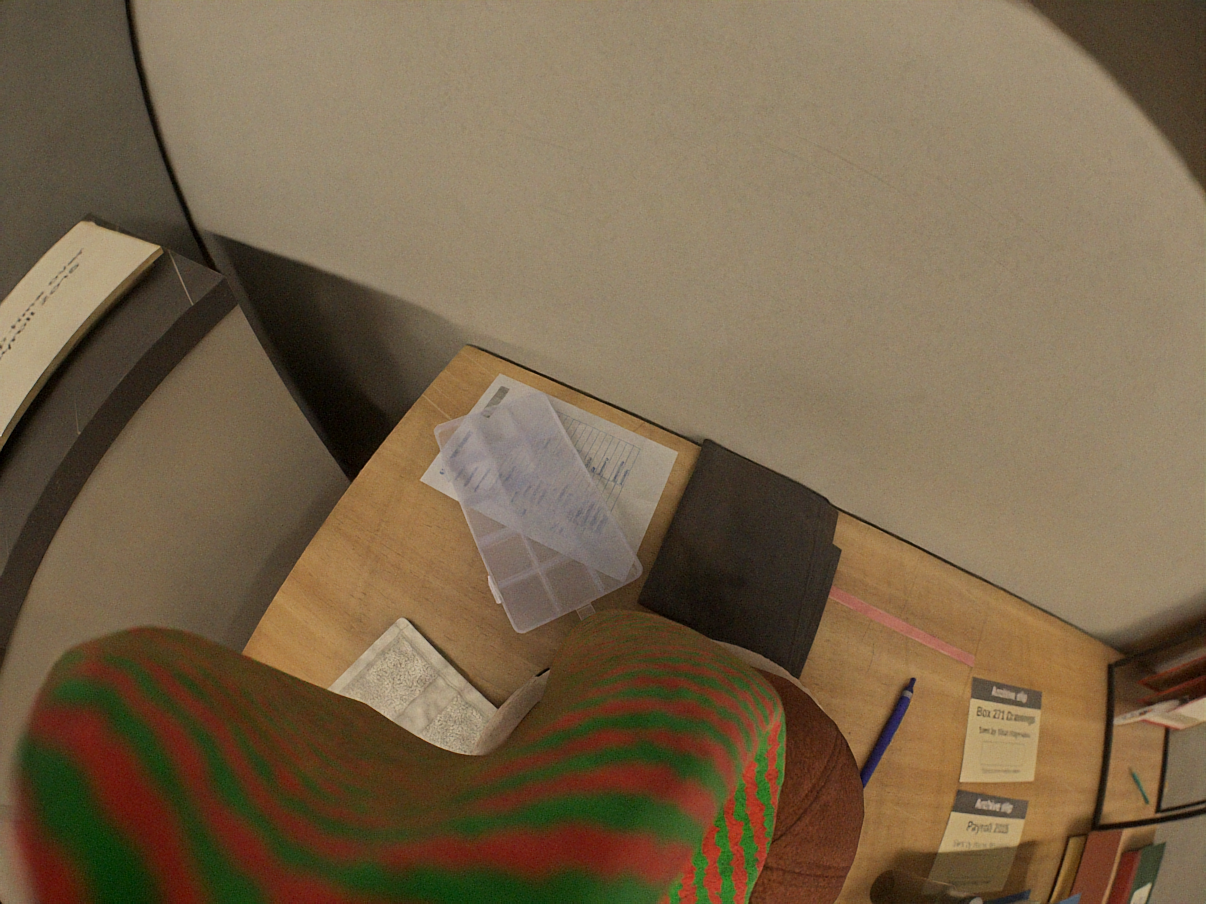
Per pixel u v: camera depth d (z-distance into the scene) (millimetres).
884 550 359
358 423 773
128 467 164
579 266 307
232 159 325
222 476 250
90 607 138
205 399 215
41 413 116
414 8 173
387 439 342
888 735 258
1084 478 226
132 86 211
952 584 349
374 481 320
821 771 135
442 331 435
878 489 353
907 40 115
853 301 239
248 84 237
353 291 441
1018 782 233
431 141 258
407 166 282
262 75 228
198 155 333
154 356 162
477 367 396
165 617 210
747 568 327
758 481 374
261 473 293
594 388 410
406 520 309
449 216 311
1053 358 187
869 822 225
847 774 142
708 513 348
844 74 144
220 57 210
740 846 99
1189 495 156
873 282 223
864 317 243
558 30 173
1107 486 215
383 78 221
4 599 66
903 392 269
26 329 122
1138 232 102
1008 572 349
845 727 269
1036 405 216
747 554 333
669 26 157
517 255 320
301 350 634
